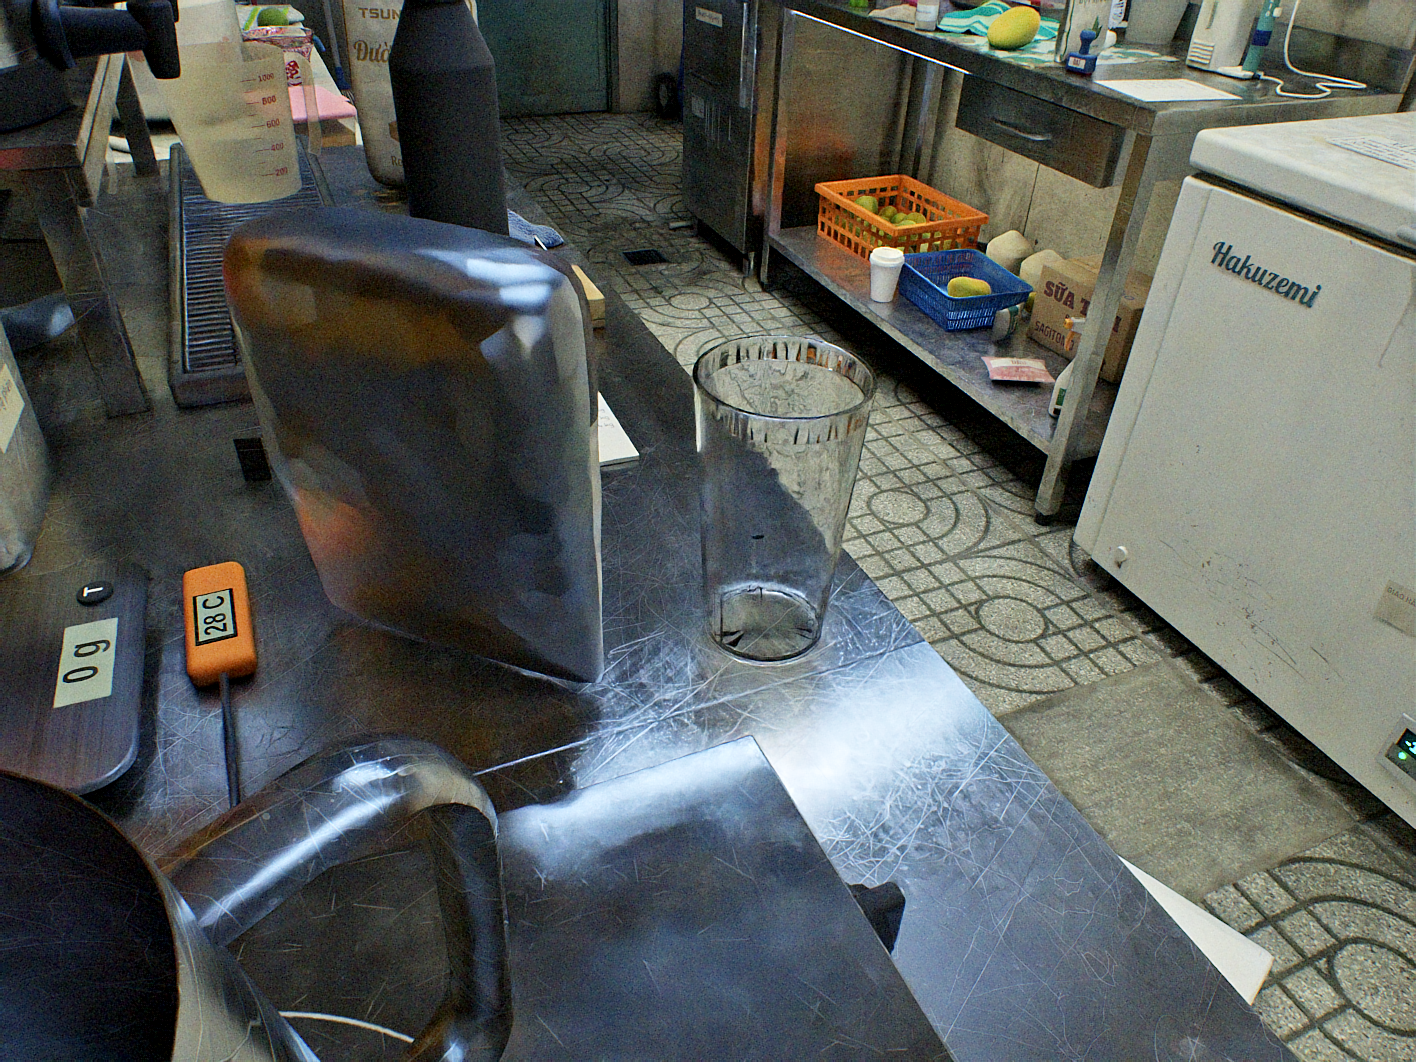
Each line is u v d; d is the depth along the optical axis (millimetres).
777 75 2750
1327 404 1419
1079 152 1773
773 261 3064
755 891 333
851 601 572
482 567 442
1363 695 1465
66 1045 225
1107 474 1852
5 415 557
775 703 504
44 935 193
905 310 2577
